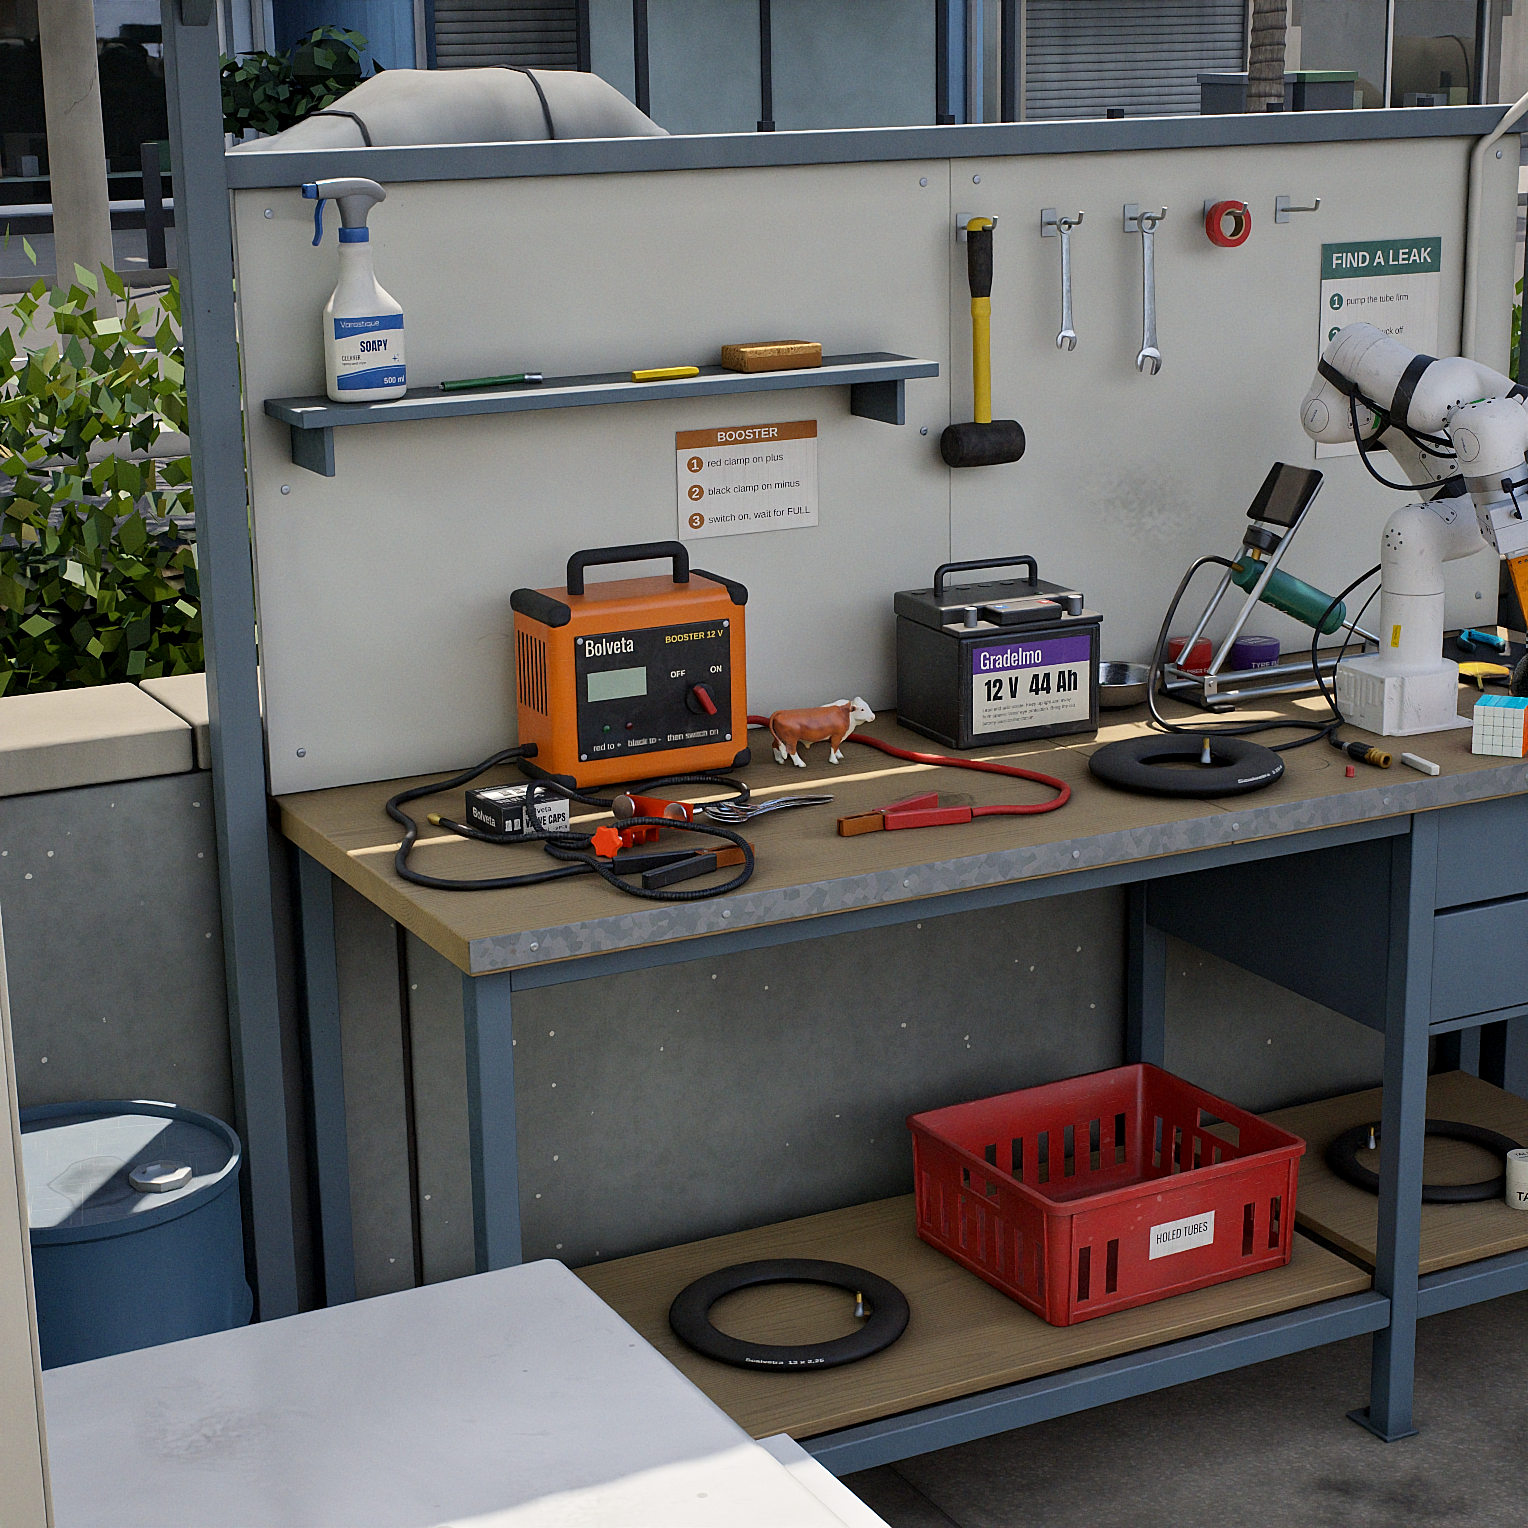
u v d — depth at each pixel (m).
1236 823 3.365
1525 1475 3.668
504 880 3.116
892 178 3.699
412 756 3.569
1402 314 4.122
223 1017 3.562
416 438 3.480
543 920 3.007
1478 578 4.299
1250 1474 3.681
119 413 4.132
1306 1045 4.385
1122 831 3.293
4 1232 1.061
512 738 3.626
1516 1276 3.811
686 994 3.861
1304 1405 3.859
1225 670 4.074
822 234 3.671
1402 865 3.579
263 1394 2.094
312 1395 2.091
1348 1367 3.964
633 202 3.542
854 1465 3.375
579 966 3.060
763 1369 3.498
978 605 3.675
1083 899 4.130
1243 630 4.118
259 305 3.355
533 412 3.542
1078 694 3.714
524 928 2.982
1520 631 4.323
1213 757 3.556
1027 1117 3.939
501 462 3.537
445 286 3.454
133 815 3.452
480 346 3.491
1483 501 3.594
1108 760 3.490
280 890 3.560
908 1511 3.604
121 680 3.903
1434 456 3.787
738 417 3.673
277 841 3.544
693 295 3.607
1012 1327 3.611
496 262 3.477
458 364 3.483
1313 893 3.755
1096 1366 3.544
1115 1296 3.636
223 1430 2.042
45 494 3.802
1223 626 4.100
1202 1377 3.596
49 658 3.840
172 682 3.661
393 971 3.655
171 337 4.450
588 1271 3.790
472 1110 3.062
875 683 3.855
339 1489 1.958
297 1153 3.649
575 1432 2.031
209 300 3.282
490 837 3.283
